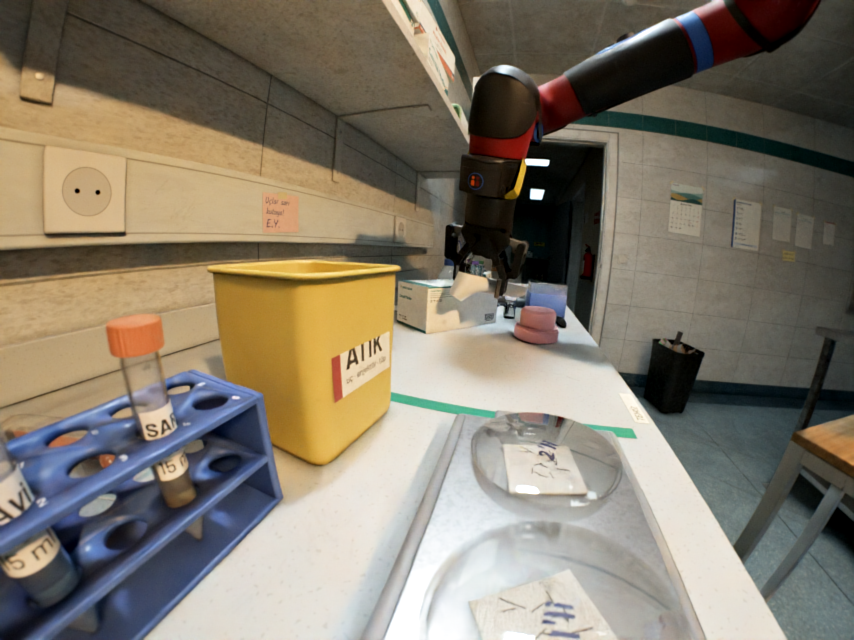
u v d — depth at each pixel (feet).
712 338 6.988
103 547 0.212
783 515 2.719
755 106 5.409
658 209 6.918
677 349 6.221
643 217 7.080
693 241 6.765
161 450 0.276
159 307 1.087
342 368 0.630
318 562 0.386
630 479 0.517
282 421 0.610
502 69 1.054
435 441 0.764
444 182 5.261
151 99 0.853
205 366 1.052
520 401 1.006
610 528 0.395
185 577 0.288
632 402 0.984
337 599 0.329
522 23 5.114
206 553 0.338
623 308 7.647
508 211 1.386
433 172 3.889
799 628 1.339
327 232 2.055
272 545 0.399
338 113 2.074
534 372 1.270
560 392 1.079
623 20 4.347
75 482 0.186
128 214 0.797
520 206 27.199
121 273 0.901
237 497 0.471
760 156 5.674
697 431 5.350
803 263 5.731
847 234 5.053
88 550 0.199
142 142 0.875
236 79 1.224
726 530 2.793
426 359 1.369
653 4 3.691
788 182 5.512
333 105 1.928
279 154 1.667
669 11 3.713
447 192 5.524
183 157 1.078
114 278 0.873
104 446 0.249
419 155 3.203
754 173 5.836
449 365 1.313
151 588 0.252
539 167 15.519
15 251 0.516
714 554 0.357
